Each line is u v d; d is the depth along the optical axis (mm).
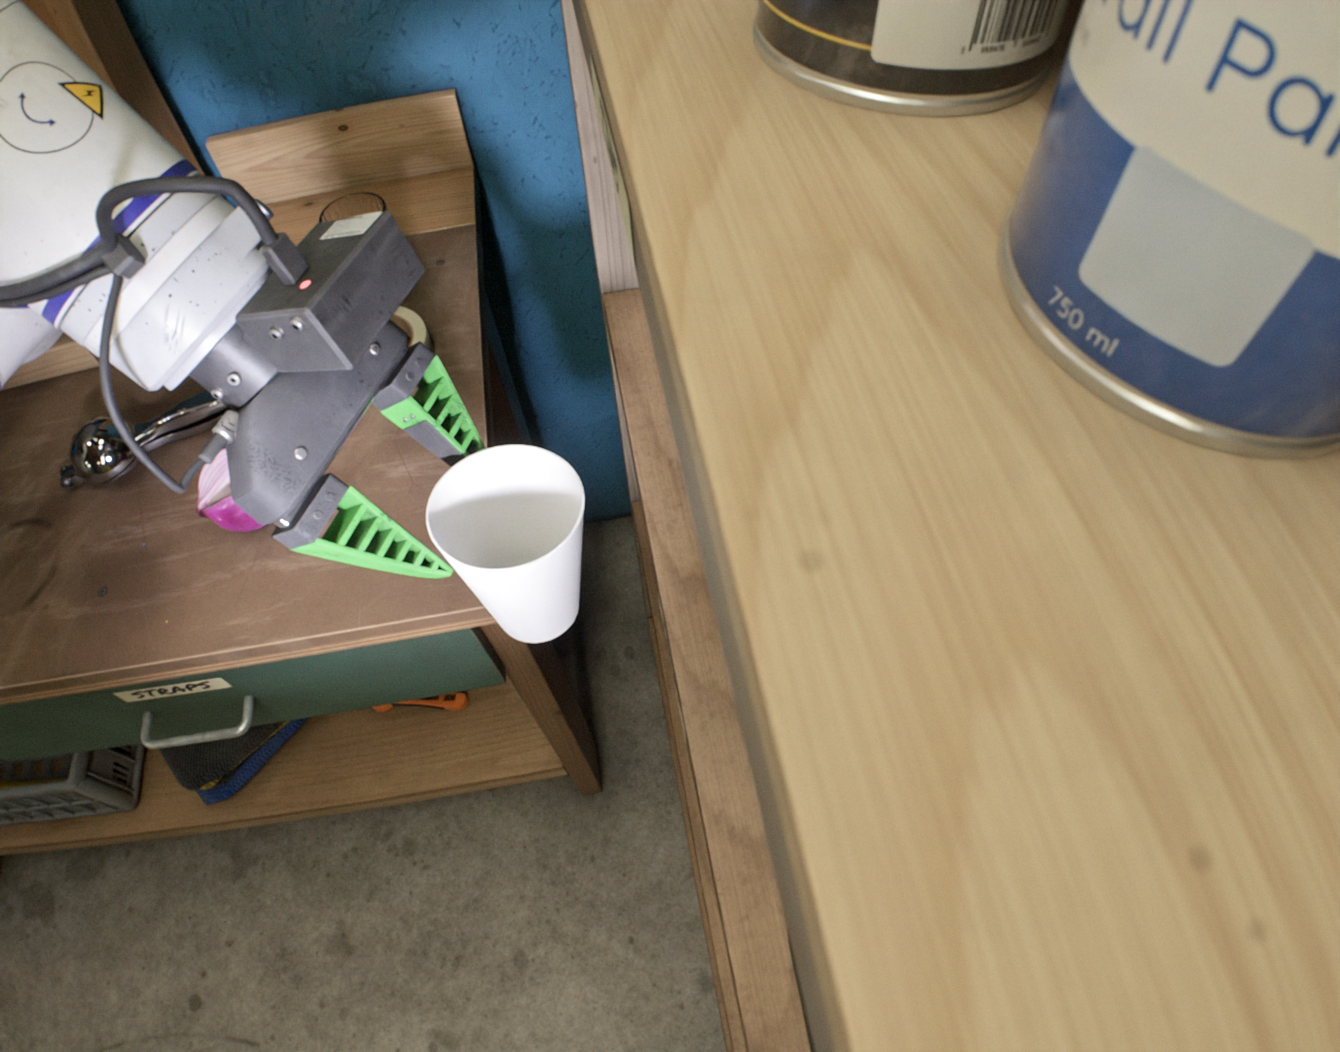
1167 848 116
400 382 415
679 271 191
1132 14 120
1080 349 164
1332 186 105
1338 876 111
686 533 583
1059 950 109
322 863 1297
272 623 574
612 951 1217
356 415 386
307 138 814
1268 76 102
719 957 750
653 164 216
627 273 715
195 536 619
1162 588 140
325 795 1149
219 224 316
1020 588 141
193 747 1085
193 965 1202
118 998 1167
